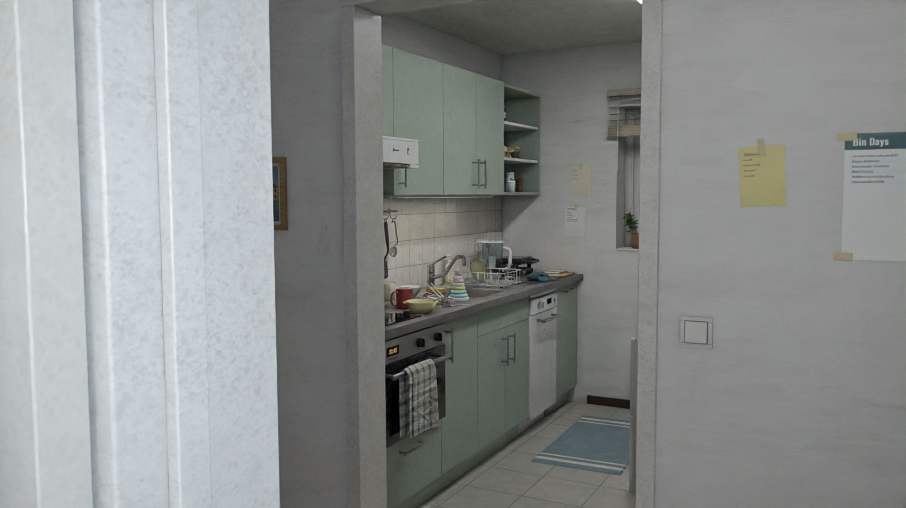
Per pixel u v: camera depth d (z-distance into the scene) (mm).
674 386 2064
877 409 1845
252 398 613
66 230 481
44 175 466
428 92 4001
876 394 1844
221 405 584
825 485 1910
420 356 3458
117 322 499
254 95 605
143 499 522
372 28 2522
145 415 521
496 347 4245
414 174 3902
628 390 5320
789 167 1898
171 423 534
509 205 5634
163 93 516
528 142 5510
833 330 1878
